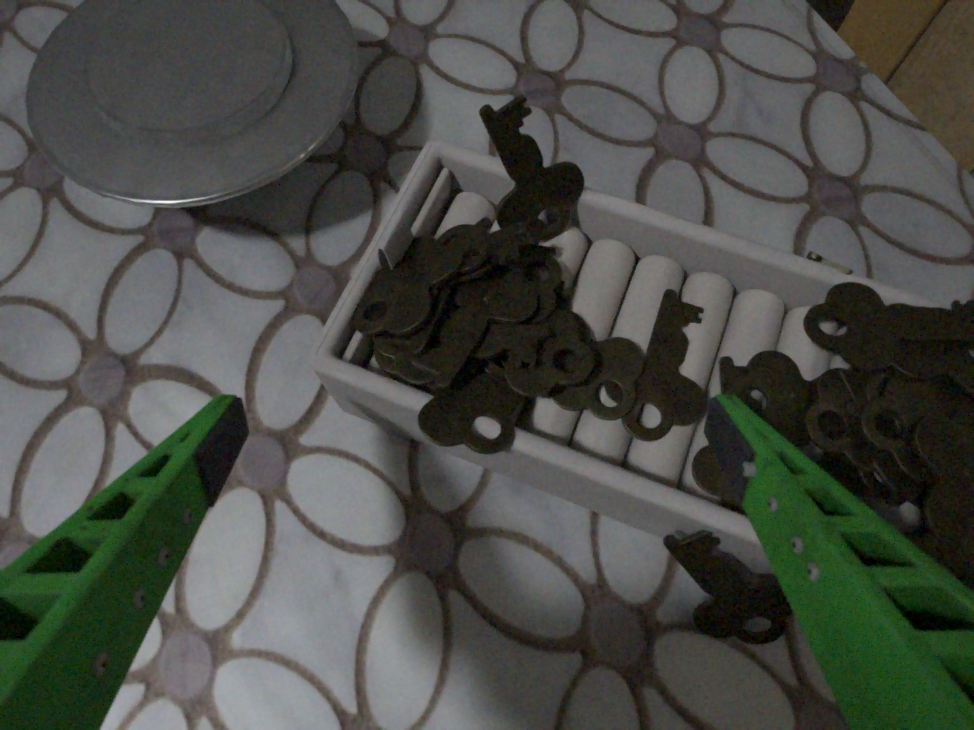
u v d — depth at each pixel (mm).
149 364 181
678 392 151
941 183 204
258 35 178
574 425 154
